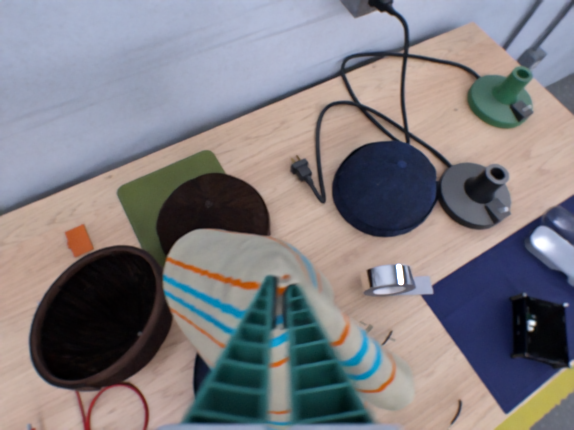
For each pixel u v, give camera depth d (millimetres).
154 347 500
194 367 557
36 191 724
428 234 713
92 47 546
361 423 92
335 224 708
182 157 744
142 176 718
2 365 571
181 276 297
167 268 323
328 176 750
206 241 297
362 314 642
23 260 638
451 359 621
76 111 622
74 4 486
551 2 1230
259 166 748
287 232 694
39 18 478
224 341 236
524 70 788
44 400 556
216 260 255
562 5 1295
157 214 688
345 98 837
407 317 645
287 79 843
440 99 856
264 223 647
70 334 570
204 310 260
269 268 177
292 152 768
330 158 768
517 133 831
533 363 627
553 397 1421
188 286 284
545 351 600
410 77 877
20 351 580
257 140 774
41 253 646
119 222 679
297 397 98
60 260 643
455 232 719
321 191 726
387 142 701
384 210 659
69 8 487
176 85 688
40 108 583
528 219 742
